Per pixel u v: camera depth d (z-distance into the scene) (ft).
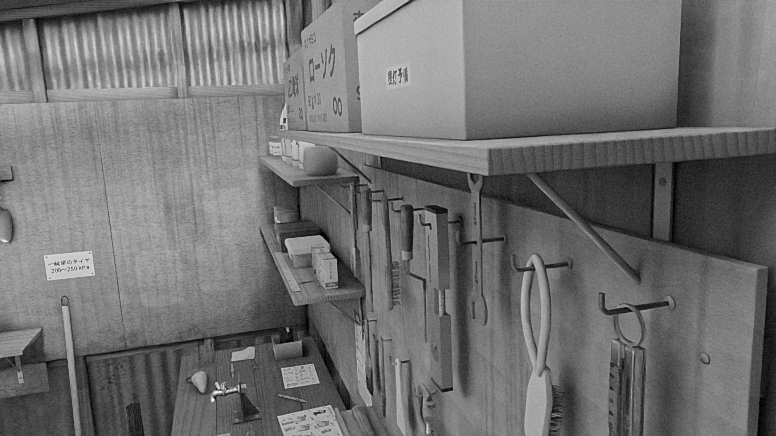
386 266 3.938
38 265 8.711
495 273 2.679
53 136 8.509
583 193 2.136
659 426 1.722
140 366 9.656
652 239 1.701
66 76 8.702
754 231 1.465
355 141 2.140
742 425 1.437
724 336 1.464
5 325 8.705
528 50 1.401
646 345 1.743
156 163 8.977
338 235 6.804
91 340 9.093
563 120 1.459
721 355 1.479
